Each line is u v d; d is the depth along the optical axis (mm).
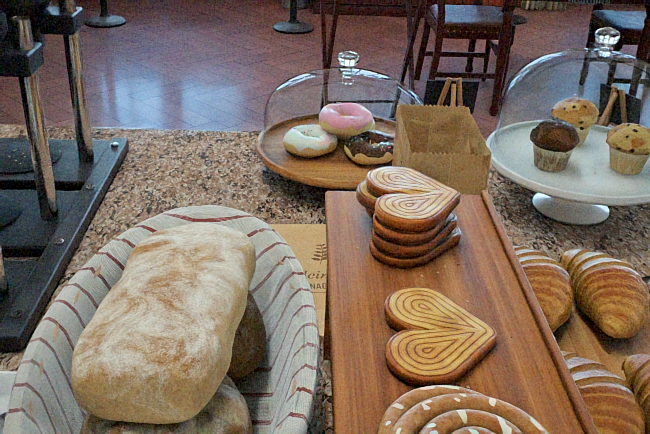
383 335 573
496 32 4124
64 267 984
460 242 702
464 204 770
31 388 488
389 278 644
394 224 637
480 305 613
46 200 1054
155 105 4118
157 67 4704
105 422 478
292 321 575
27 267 962
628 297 692
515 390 524
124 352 444
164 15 5848
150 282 503
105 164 1227
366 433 483
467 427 395
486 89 4567
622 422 545
